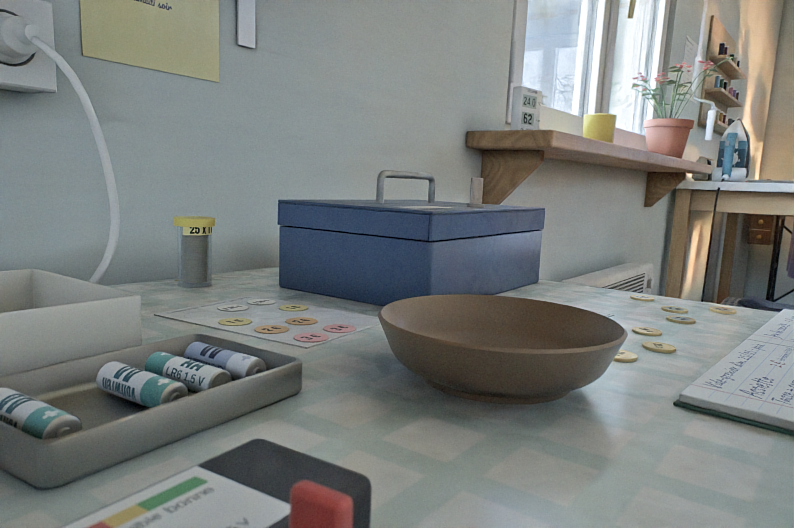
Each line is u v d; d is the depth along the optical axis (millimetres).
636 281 1808
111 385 286
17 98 530
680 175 2049
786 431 294
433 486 227
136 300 348
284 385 304
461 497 220
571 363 293
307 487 144
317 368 360
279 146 768
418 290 517
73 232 579
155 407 244
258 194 750
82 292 386
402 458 249
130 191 619
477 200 618
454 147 1098
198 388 290
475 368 293
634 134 1980
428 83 1010
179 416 253
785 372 373
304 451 251
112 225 442
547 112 1427
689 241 2789
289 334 429
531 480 235
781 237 4160
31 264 554
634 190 2016
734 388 337
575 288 689
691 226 2784
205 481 175
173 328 437
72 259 581
